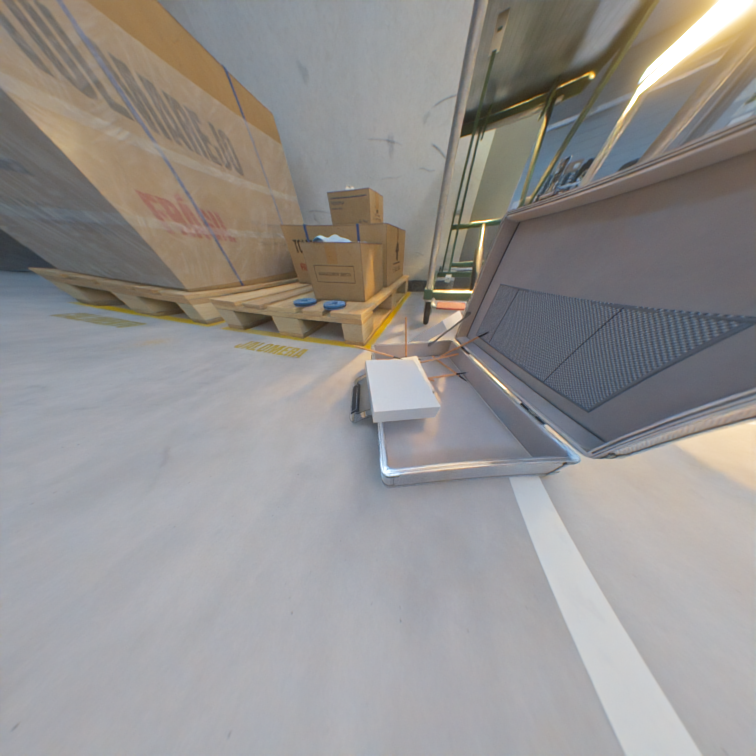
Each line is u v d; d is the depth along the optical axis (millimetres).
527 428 341
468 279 1663
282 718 181
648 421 250
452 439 362
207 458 352
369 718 178
